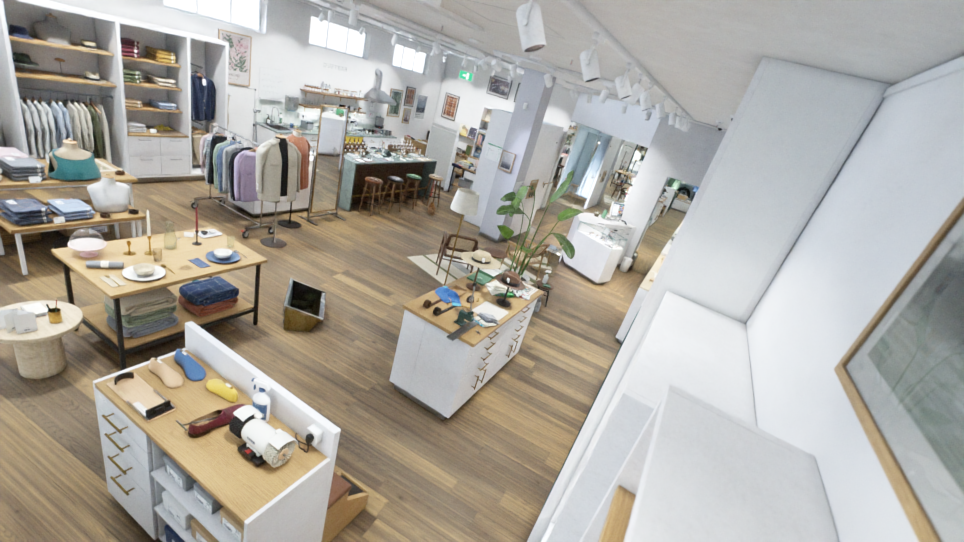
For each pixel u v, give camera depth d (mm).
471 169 10931
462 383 3845
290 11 8188
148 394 2271
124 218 4697
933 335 675
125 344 3478
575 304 7142
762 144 1828
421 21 4826
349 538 2820
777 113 1777
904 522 587
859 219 1280
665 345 1585
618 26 2025
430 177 9622
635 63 2901
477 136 12583
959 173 873
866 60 1411
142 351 3756
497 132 8712
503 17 2789
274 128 8760
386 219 8323
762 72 1766
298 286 4975
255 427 2091
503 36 3868
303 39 8648
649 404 1217
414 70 11932
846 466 770
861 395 786
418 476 3380
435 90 12868
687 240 2060
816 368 1078
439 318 3761
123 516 2581
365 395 4006
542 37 1530
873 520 644
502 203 8572
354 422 3687
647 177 8843
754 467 799
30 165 4269
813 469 842
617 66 3549
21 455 2732
